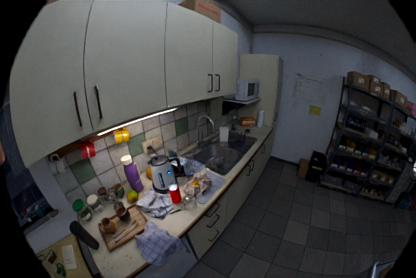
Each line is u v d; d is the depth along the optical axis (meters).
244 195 1.525
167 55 0.566
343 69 1.353
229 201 1.081
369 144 1.356
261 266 0.885
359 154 1.275
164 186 0.767
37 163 0.223
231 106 1.650
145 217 0.577
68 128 0.274
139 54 0.446
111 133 0.669
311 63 1.667
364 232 0.730
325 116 1.835
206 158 1.392
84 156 0.481
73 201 0.445
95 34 0.246
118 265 0.291
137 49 0.428
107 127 0.458
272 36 1.840
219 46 0.871
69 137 0.282
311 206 1.515
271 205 1.653
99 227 0.425
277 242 1.127
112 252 0.342
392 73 0.623
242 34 1.693
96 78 0.329
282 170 2.362
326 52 1.425
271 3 1.055
